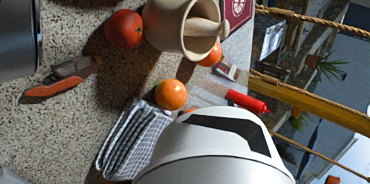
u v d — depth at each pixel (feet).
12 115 0.750
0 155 0.741
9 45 0.313
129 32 0.883
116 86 1.170
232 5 1.840
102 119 1.179
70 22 0.818
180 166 0.198
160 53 1.356
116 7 0.967
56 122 0.942
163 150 0.312
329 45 18.418
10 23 0.286
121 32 0.865
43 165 0.957
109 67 1.080
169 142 0.320
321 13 12.258
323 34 12.261
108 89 1.132
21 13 0.293
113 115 1.238
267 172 0.194
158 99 1.313
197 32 1.057
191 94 1.912
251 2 2.138
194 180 0.177
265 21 4.493
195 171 0.186
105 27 0.885
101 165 1.224
